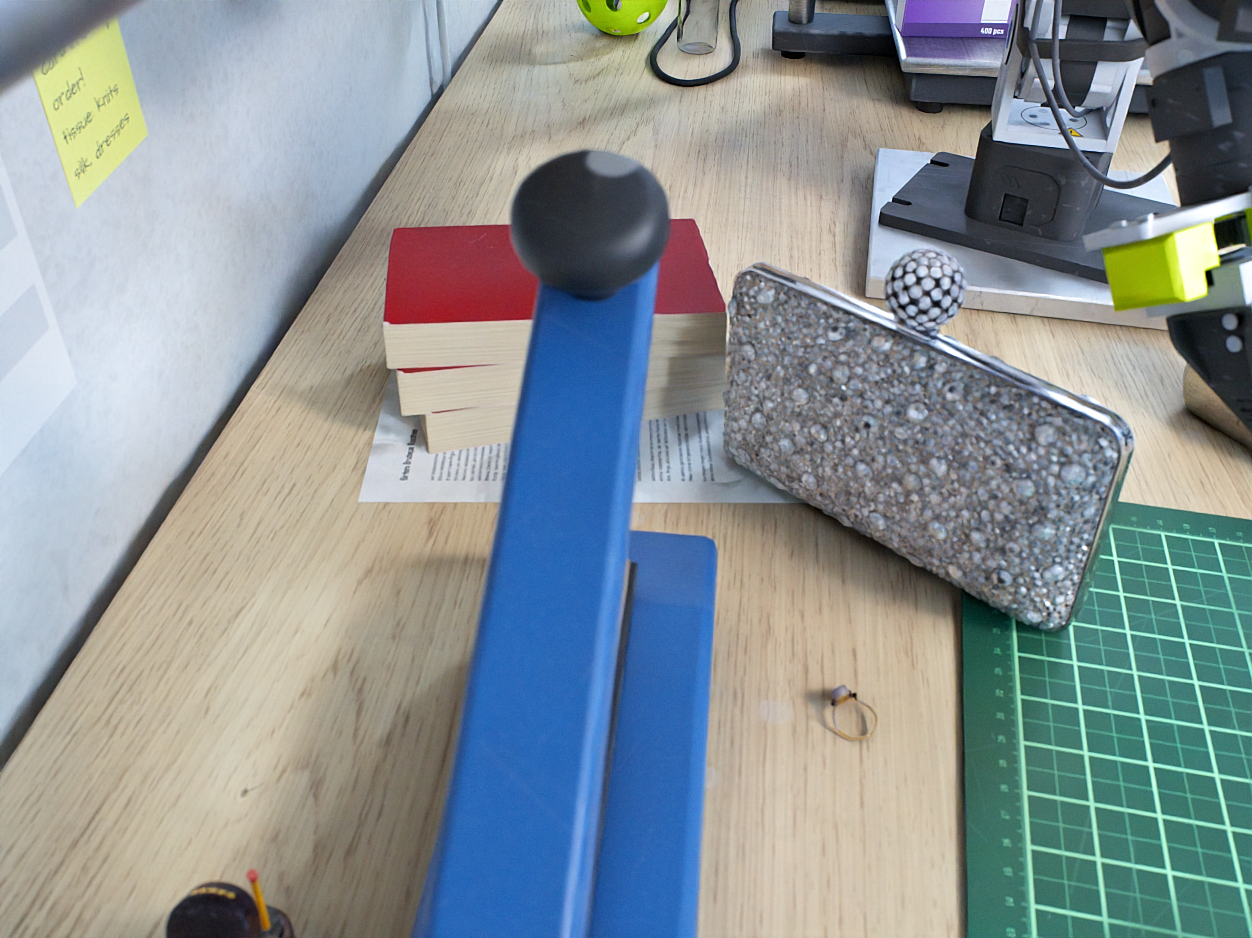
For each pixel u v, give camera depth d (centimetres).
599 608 27.4
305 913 42.1
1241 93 40.8
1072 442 46.6
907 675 51.6
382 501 60.4
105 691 50.1
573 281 29.6
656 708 41.4
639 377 31.3
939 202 83.6
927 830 45.3
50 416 52.0
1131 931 41.7
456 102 104.2
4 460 48.7
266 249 74.4
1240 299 40.1
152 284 60.1
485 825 24.8
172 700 49.8
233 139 68.3
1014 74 74.8
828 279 79.7
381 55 94.3
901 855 44.4
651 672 42.7
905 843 44.8
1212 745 48.4
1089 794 46.4
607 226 29.3
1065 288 75.9
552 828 24.7
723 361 64.3
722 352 62.4
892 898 43.0
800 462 57.1
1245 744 48.4
